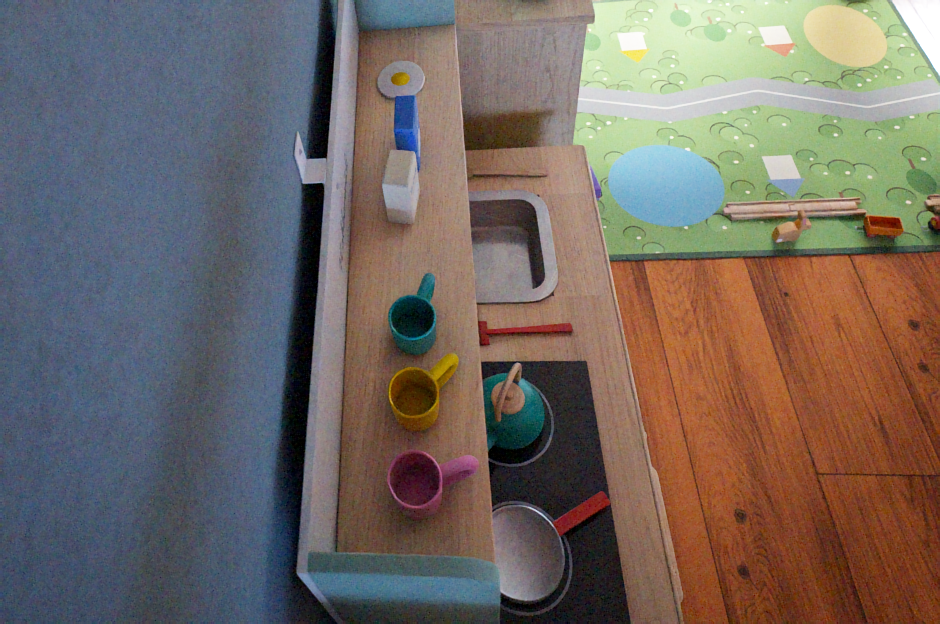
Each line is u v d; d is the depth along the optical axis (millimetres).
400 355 787
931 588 1283
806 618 1284
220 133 524
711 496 1423
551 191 1258
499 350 1098
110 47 361
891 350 1538
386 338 801
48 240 296
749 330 1610
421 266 850
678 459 1473
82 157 327
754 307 1640
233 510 502
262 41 661
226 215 527
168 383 406
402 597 600
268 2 693
